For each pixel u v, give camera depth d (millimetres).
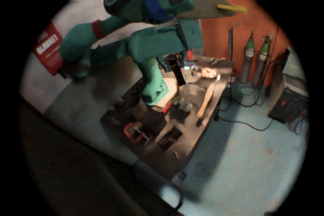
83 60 403
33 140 256
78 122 669
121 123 690
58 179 244
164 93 710
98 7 440
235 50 1411
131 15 231
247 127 1210
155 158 492
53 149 348
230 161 1061
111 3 167
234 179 932
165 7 165
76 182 315
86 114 704
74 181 310
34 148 236
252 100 1402
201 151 1245
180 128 549
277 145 921
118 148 1078
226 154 1124
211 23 1297
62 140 488
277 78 964
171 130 548
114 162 991
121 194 507
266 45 921
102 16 494
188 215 856
